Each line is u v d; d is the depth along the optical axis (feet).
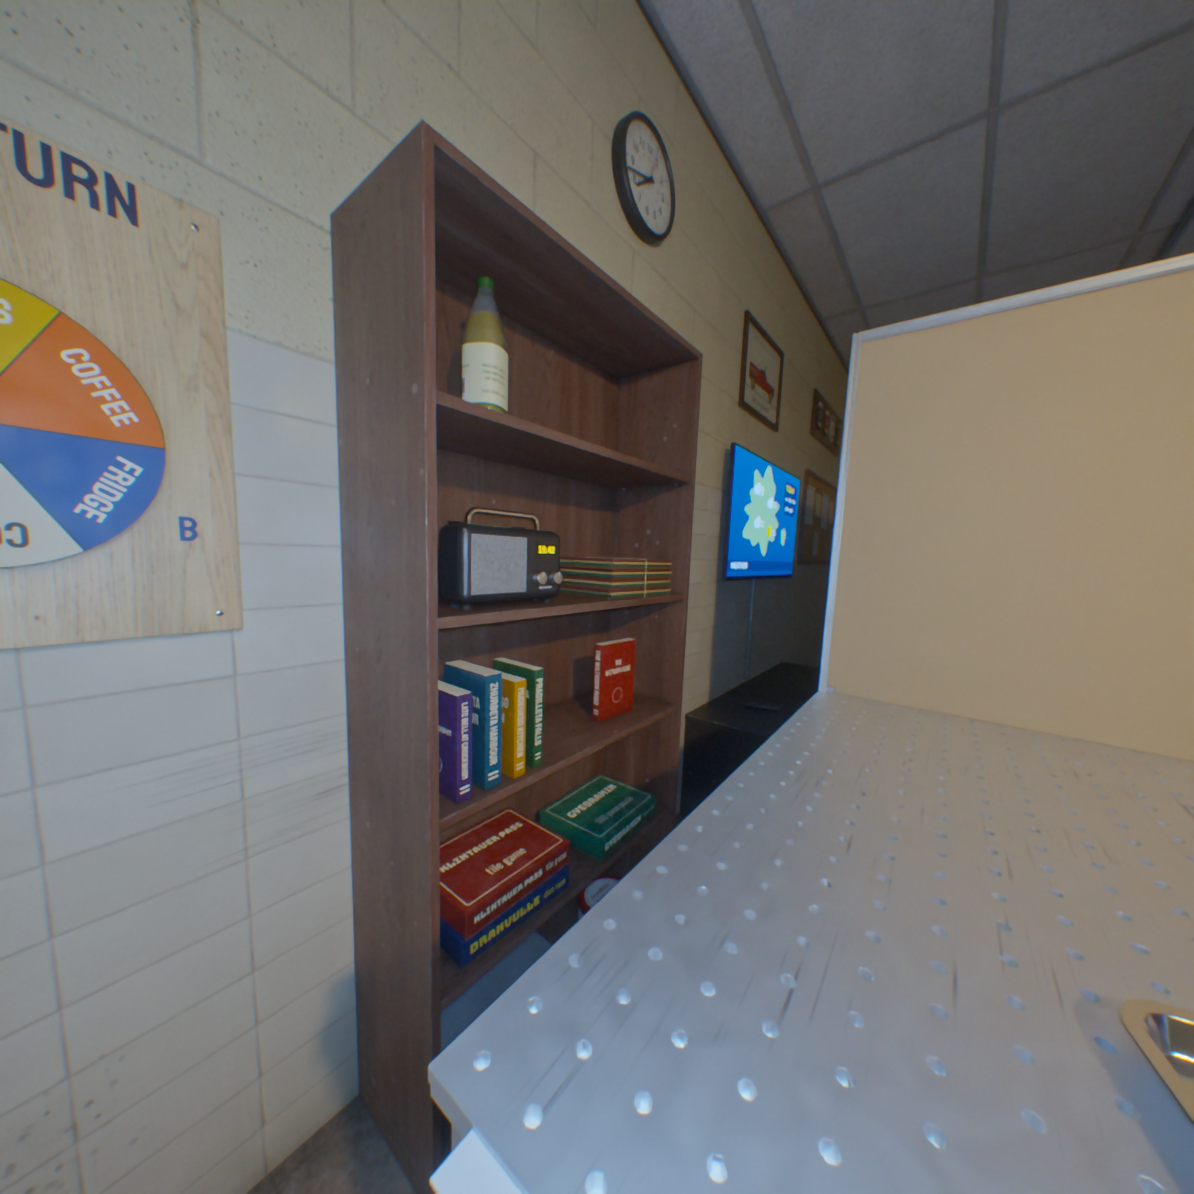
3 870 1.924
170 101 2.080
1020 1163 0.901
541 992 1.216
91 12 1.878
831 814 2.127
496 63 3.346
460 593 2.646
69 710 2.025
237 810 2.557
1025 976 1.316
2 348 1.716
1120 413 2.962
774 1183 0.859
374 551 2.559
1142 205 6.792
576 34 3.911
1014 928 1.490
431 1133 2.637
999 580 3.385
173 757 2.319
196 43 2.131
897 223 7.324
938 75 5.097
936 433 3.548
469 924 2.789
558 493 4.205
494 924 2.967
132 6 1.962
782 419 9.069
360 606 2.717
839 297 9.417
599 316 3.494
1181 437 2.817
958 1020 1.181
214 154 2.212
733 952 1.394
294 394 2.567
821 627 13.742
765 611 9.449
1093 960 1.378
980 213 7.056
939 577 3.602
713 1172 0.900
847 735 3.113
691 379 4.229
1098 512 3.054
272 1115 2.866
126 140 1.988
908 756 2.805
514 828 3.625
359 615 2.734
